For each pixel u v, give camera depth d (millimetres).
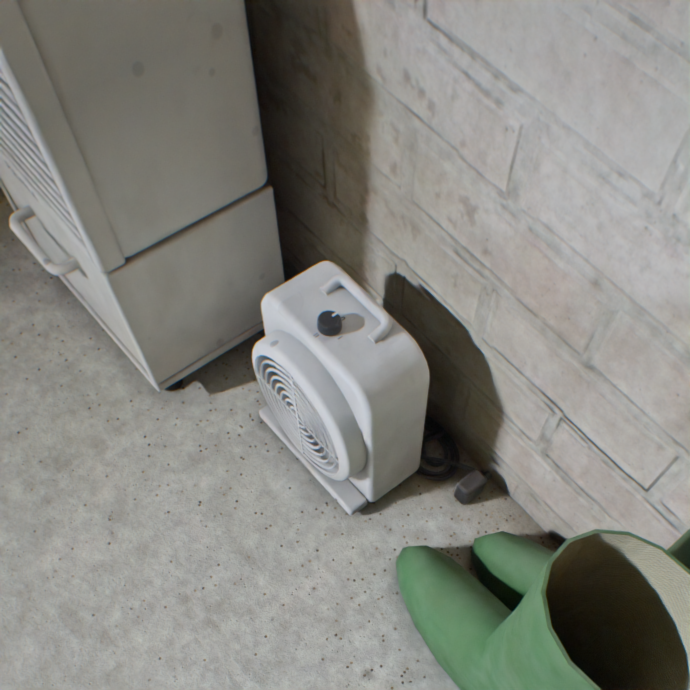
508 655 527
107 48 499
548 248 538
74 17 469
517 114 480
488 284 624
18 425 838
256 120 634
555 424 678
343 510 826
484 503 843
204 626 762
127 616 760
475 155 535
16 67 468
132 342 773
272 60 669
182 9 514
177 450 841
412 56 521
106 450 834
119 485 818
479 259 610
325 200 754
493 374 707
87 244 616
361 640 768
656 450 584
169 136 585
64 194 564
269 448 851
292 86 670
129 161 577
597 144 446
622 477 645
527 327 616
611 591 509
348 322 649
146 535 797
